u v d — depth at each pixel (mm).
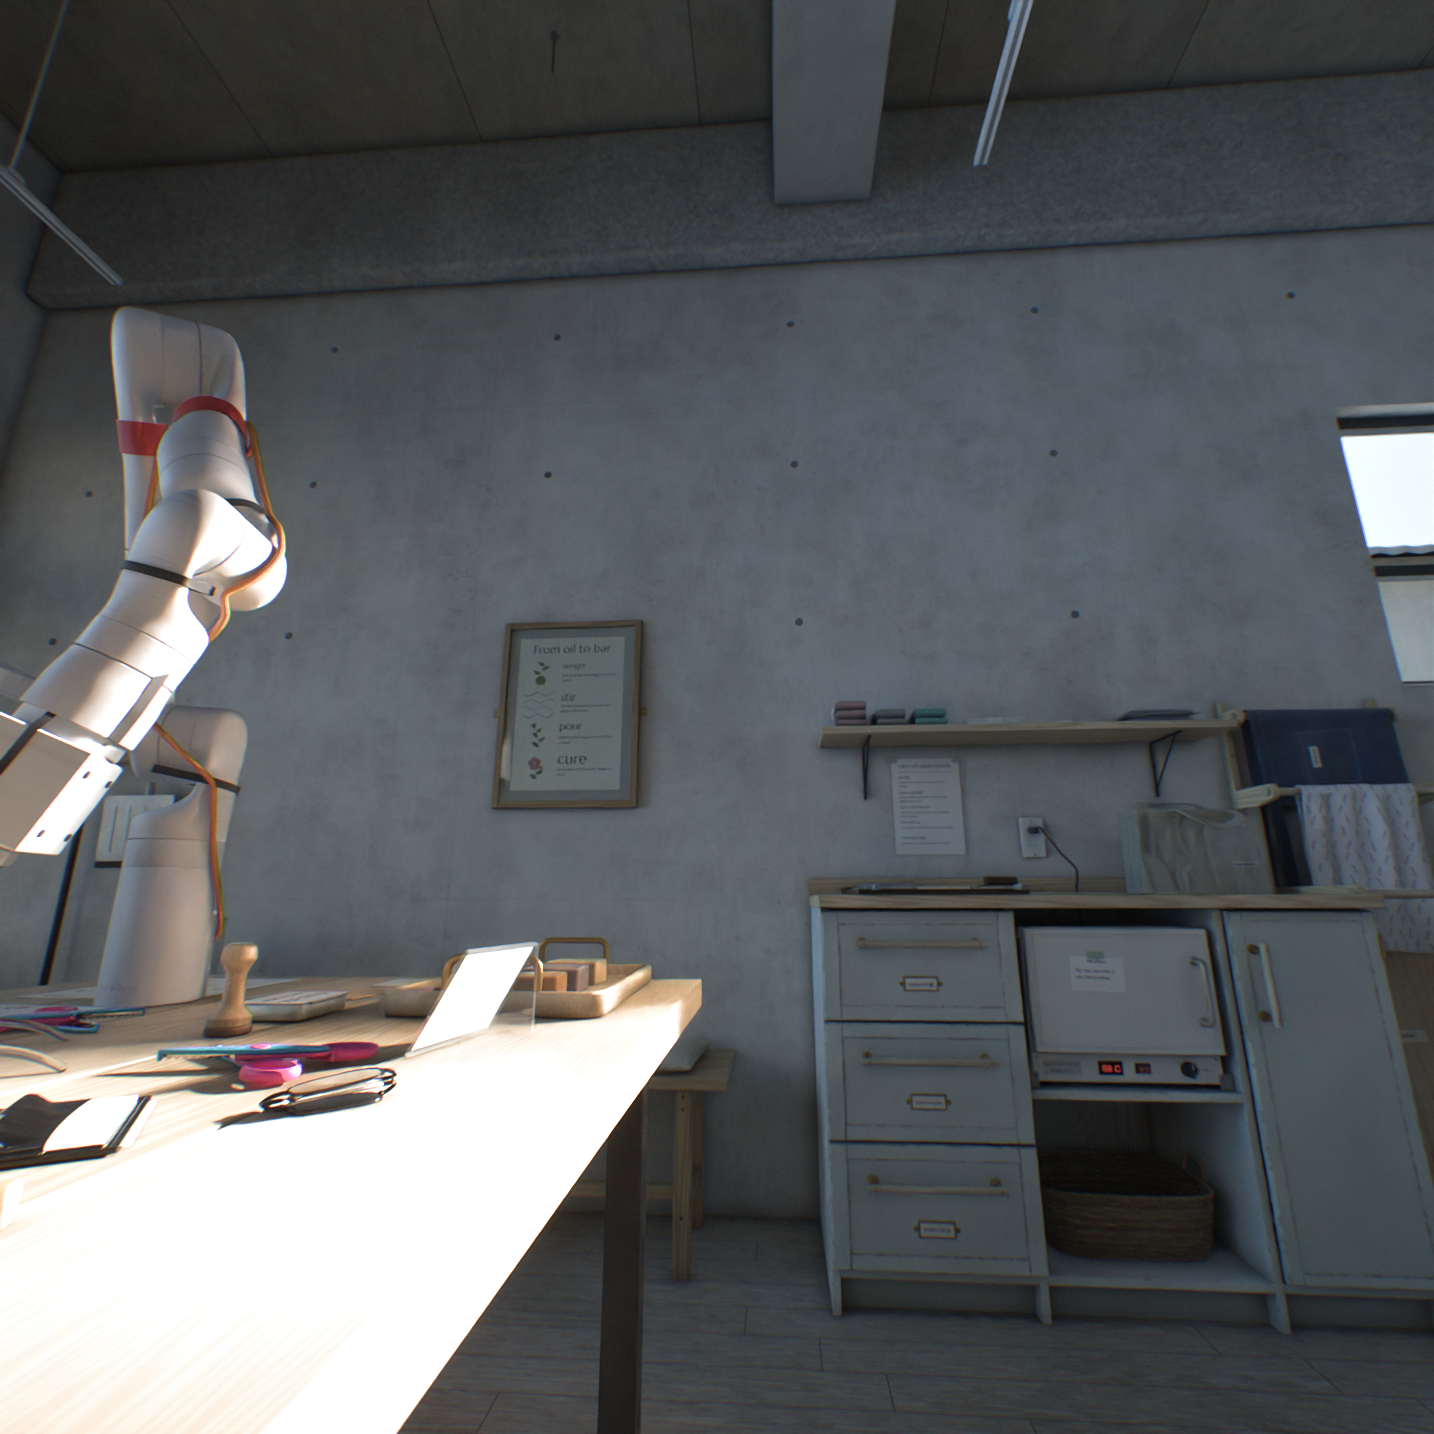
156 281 2925
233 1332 189
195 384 751
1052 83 2784
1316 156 2659
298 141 2998
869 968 1690
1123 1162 1869
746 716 2384
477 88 2802
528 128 2946
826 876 2235
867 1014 1662
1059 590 2414
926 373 2664
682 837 2298
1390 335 2562
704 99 2840
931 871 2215
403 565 2623
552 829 2336
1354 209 2603
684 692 2421
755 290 2816
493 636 2525
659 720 2402
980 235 2703
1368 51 2680
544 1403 1270
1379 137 2660
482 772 2402
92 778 536
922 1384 1320
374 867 2348
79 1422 156
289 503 2726
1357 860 1961
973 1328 1493
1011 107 2824
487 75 2757
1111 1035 1631
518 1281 1677
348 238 2907
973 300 2729
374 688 2508
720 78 2767
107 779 567
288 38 2640
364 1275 218
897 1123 1603
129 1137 338
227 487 640
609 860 2297
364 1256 229
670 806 2326
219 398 707
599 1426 757
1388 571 2419
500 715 2426
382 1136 345
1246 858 1931
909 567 2475
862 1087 1627
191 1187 284
